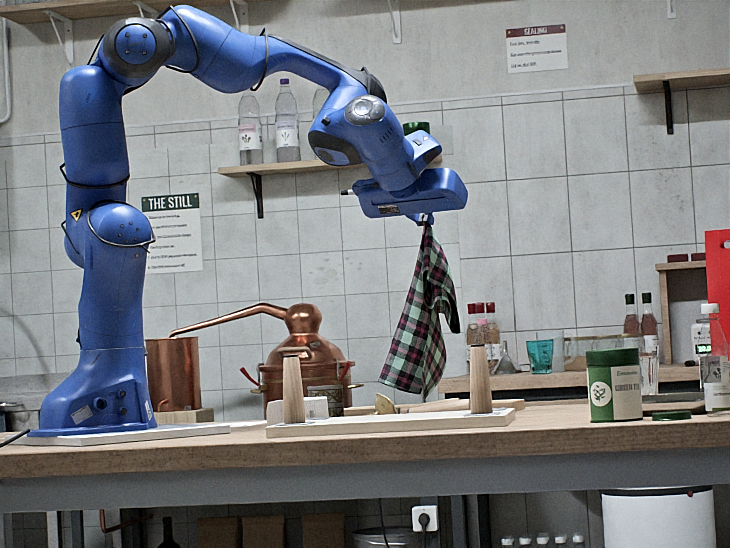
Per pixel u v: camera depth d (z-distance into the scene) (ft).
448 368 19.238
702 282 18.608
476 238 19.228
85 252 9.746
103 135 9.826
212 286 19.790
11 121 20.330
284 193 19.655
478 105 19.262
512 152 19.175
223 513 19.695
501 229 19.177
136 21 9.743
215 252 19.794
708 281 16.809
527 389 16.984
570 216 19.032
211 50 9.971
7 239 20.289
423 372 10.510
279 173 19.611
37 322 20.189
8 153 20.327
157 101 19.988
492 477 8.776
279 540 18.847
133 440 9.474
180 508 19.794
